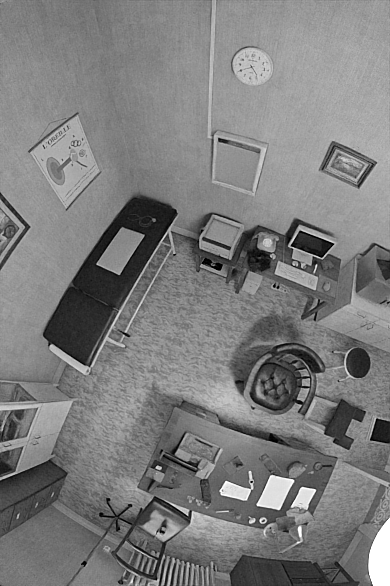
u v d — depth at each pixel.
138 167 2.233
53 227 1.581
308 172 1.547
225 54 0.966
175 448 1.429
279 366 1.973
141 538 1.492
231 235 2.291
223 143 1.536
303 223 2.050
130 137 1.869
